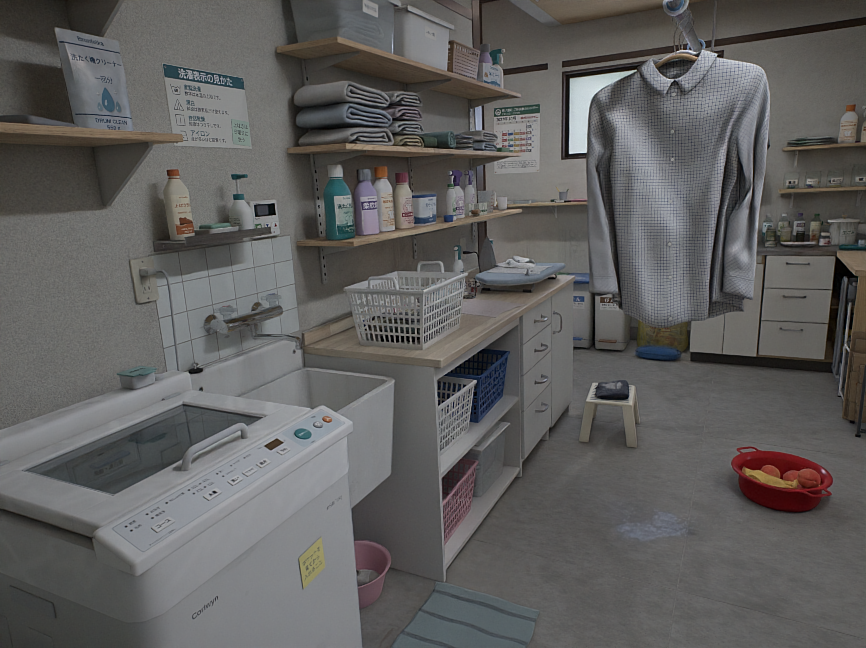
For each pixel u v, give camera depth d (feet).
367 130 6.967
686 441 10.722
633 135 5.750
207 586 3.351
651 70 5.531
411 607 6.873
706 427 11.264
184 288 5.792
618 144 5.758
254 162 6.506
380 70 7.938
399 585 7.252
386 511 7.416
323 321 7.761
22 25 4.422
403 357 6.779
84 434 4.275
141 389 4.769
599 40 15.926
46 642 3.468
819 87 14.103
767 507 8.573
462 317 8.546
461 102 10.996
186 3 5.632
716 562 7.433
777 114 14.569
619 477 9.561
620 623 6.500
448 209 9.485
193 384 5.784
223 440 4.050
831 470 9.531
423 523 7.198
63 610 3.312
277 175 6.833
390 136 7.463
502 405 9.040
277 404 4.671
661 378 14.001
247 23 6.304
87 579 3.116
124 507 3.255
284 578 3.933
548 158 17.200
